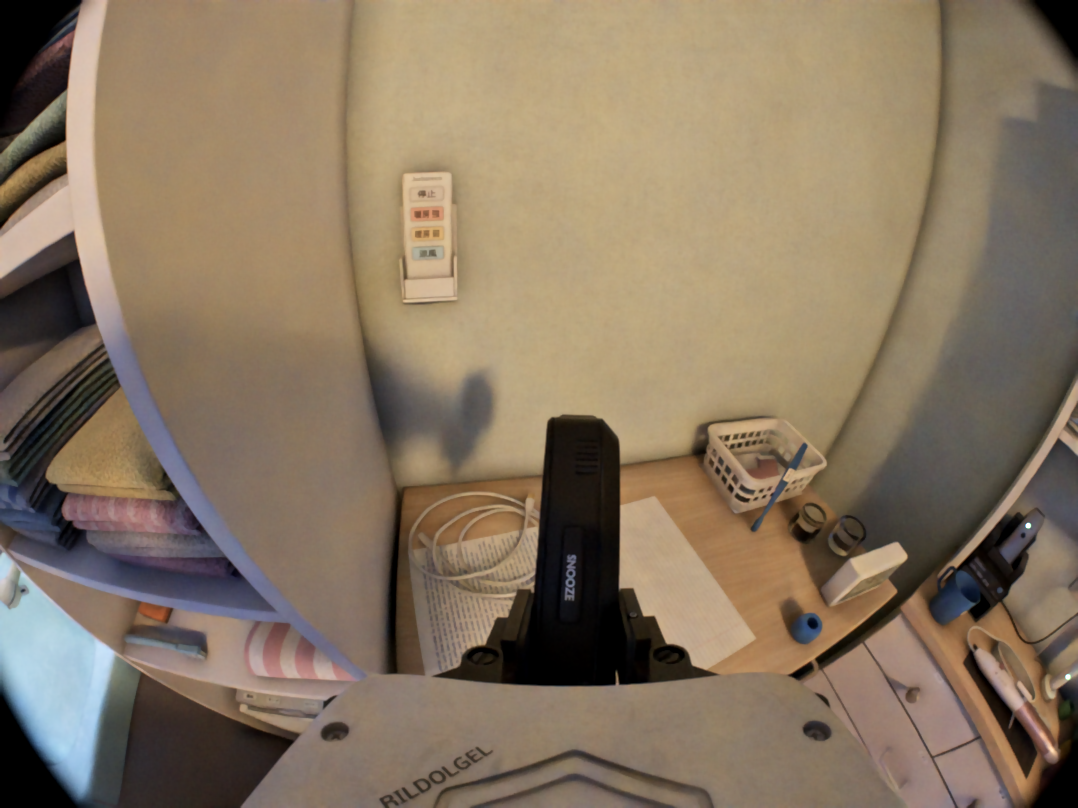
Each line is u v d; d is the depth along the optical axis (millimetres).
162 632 288
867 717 400
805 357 654
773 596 438
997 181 293
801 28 281
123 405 167
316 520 245
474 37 264
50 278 162
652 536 538
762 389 669
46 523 104
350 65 247
